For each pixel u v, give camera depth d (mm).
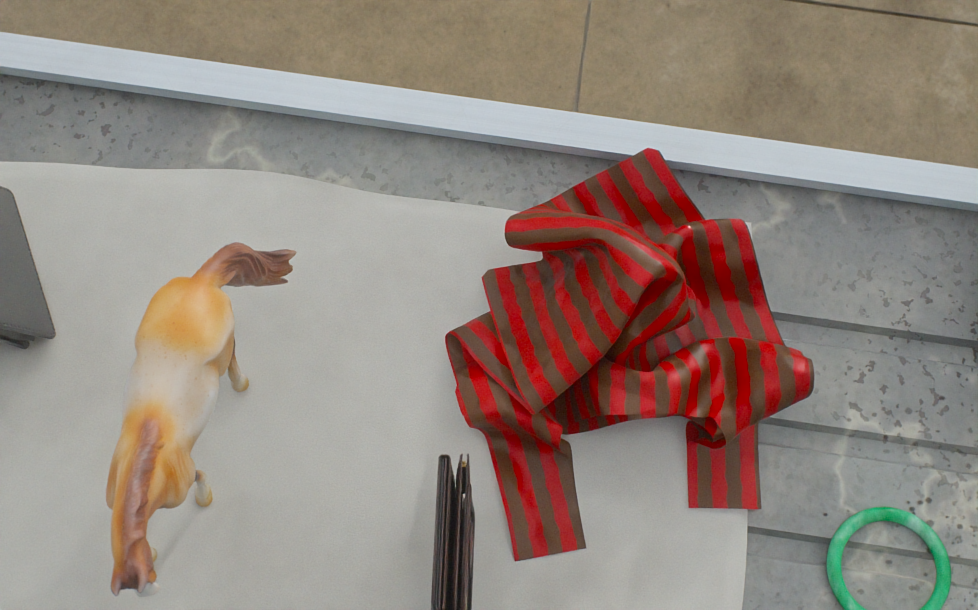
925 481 828
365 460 826
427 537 812
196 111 898
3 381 838
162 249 867
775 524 818
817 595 805
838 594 798
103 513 814
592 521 817
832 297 864
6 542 808
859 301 864
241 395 838
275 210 877
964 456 840
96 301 856
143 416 708
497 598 802
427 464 826
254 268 790
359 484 822
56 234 869
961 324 860
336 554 808
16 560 805
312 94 876
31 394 836
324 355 847
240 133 894
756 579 808
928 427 838
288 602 799
